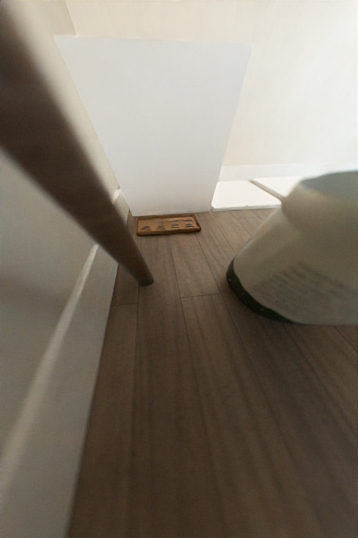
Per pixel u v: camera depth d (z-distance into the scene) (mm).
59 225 167
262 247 151
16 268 113
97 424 146
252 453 133
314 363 181
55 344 129
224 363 182
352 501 116
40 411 103
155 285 268
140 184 364
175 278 279
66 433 120
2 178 113
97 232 109
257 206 488
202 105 244
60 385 122
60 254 161
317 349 192
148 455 132
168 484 121
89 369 162
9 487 80
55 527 100
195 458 131
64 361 130
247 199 521
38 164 62
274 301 157
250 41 349
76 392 138
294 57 379
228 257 322
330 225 83
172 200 422
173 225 410
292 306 141
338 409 153
